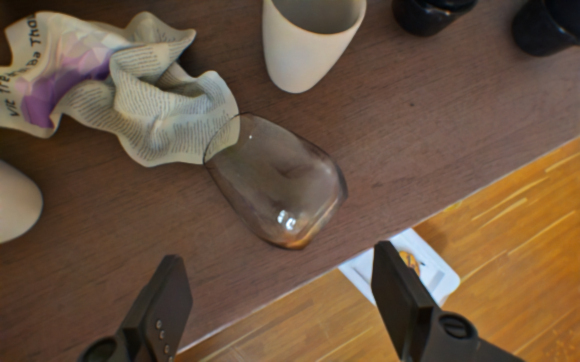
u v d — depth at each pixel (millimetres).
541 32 337
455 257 1229
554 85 376
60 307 222
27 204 209
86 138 253
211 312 241
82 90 239
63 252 231
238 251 256
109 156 253
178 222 252
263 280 255
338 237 276
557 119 364
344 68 320
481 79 354
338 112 306
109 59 249
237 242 258
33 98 237
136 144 256
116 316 228
